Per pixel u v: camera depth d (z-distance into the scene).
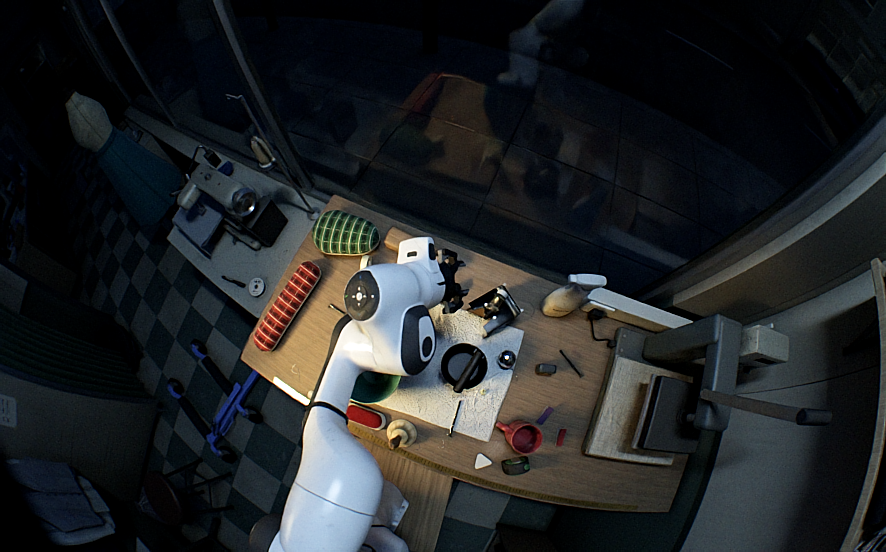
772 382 0.512
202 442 1.116
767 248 0.485
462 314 0.876
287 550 0.159
